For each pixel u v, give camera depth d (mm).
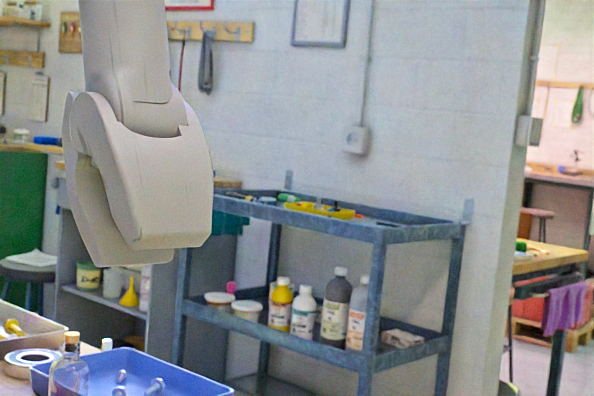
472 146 2526
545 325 2764
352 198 2815
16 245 3872
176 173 582
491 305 2495
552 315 2732
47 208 3951
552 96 7068
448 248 2584
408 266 2678
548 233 7111
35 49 3966
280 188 3019
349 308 2352
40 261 3340
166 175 576
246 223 2935
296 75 2962
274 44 3025
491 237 2491
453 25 2560
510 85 2444
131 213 554
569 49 6967
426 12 2620
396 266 2707
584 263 6257
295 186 2973
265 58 3054
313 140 2918
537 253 2903
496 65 2471
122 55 592
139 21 600
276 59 3020
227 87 3180
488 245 2498
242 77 3129
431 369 2630
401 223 2640
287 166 2996
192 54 3300
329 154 2874
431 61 2611
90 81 606
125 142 567
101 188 615
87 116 586
